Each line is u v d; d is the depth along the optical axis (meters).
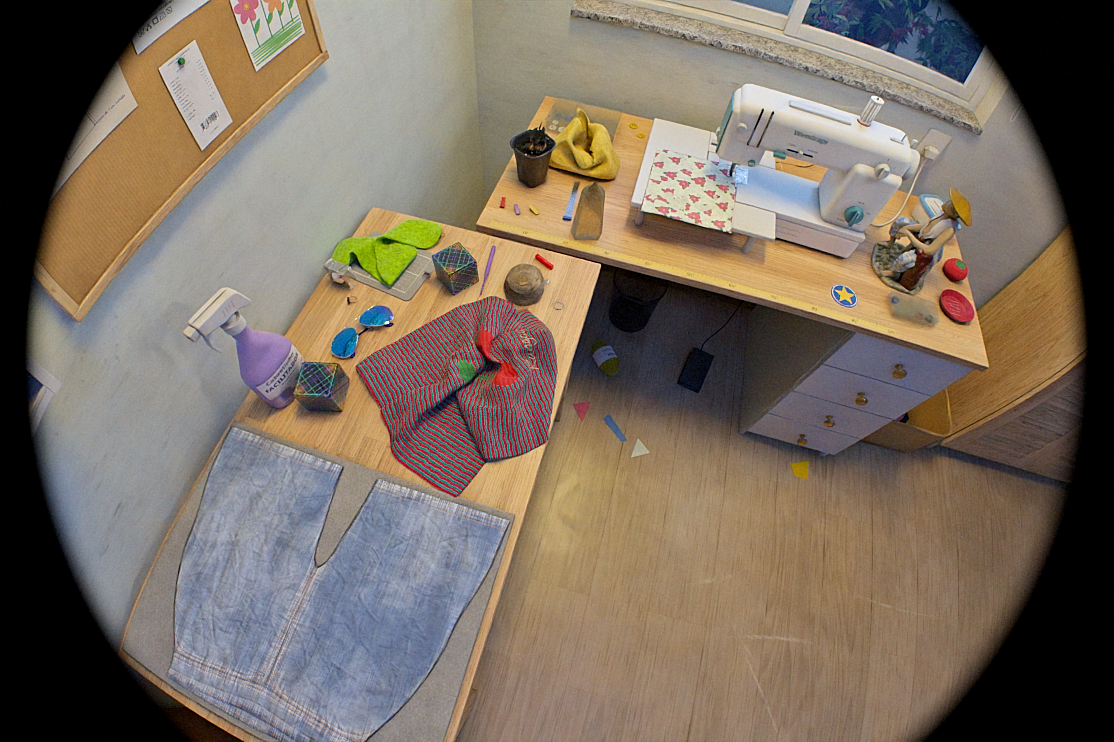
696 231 1.129
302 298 0.920
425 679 0.597
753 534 1.509
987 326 1.514
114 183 0.462
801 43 1.156
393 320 0.897
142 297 0.561
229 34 0.547
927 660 1.310
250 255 0.745
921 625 1.369
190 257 0.624
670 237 1.112
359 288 0.930
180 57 0.486
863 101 1.159
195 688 0.548
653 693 1.261
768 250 1.114
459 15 1.193
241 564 0.644
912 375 1.117
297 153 0.782
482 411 0.773
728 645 1.335
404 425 0.759
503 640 1.312
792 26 1.131
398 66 1.000
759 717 1.234
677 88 1.298
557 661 1.292
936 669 1.292
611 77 1.325
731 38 1.149
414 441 0.774
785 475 1.619
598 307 1.936
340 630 0.614
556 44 1.282
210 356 0.714
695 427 1.691
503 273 0.972
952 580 1.446
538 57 1.330
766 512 1.548
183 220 0.594
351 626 0.618
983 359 0.998
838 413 1.362
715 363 1.835
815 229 1.070
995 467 1.673
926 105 1.087
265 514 0.684
